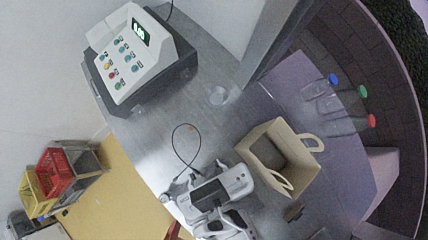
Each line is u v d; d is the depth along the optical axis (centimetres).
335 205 51.1
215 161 39.4
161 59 41.3
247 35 43.0
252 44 33.0
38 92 48.4
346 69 114.3
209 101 55.3
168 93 56.3
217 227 25.6
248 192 32.6
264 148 54.3
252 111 56.0
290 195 36.9
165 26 49.5
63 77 58.5
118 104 44.5
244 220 27.5
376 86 87.3
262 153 54.0
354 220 49.5
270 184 46.4
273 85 57.6
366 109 114.3
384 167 73.6
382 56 63.4
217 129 54.9
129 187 142.4
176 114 55.3
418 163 47.5
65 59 51.5
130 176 144.0
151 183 51.9
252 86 57.3
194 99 56.1
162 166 52.8
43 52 36.8
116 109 45.1
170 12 61.0
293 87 57.7
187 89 56.6
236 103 56.2
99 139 143.6
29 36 24.1
